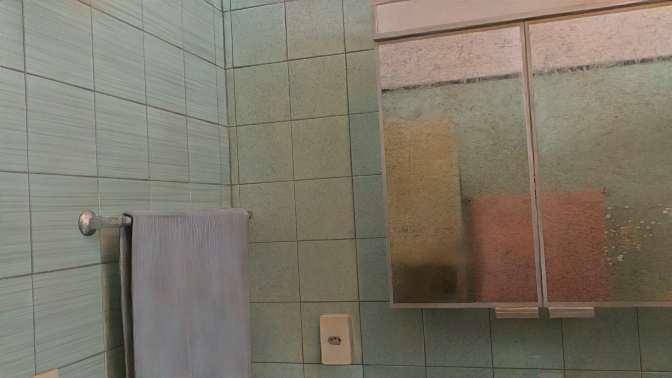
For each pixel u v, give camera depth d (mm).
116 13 1088
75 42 977
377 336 1379
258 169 1476
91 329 971
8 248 820
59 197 920
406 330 1360
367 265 1389
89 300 971
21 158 853
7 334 810
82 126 981
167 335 1044
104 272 1011
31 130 874
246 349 1333
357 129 1403
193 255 1177
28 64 876
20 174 849
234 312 1278
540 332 1275
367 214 1392
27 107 870
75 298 940
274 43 1469
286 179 1453
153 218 1033
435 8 1202
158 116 1200
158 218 1048
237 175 1492
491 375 1303
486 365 1307
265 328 1462
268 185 1467
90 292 974
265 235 1466
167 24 1255
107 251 1022
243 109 1491
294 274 1442
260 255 1469
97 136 1016
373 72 1394
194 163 1327
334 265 1413
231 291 1276
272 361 1455
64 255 923
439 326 1338
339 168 1414
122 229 990
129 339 992
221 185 1449
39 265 872
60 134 931
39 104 892
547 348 1270
